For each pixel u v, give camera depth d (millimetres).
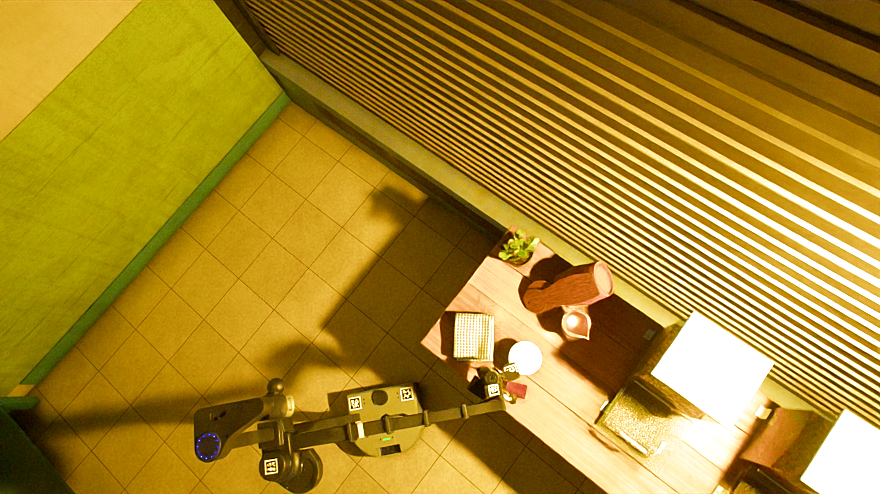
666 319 2111
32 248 2377
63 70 2034
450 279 2729
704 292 1740
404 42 1646
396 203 2895
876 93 731
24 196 2204
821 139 856
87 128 2245
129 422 2760
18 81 1935
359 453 2547
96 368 2875
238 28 2570
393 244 2829
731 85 898
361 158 3007
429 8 1358
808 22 706
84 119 2211
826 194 958
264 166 3087
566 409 1856
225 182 3095
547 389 1884
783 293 1395
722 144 1047
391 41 1711
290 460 1555
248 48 2690
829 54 738
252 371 2742
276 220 2973
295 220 2956
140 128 2454
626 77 1068
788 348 1668
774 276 1352
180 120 2613
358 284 2794
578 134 1403
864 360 1398
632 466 1775
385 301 2746
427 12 1362
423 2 1355
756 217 1159
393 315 2718
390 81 2016
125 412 2779
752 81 864
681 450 1767
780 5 717
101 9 2014
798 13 710
